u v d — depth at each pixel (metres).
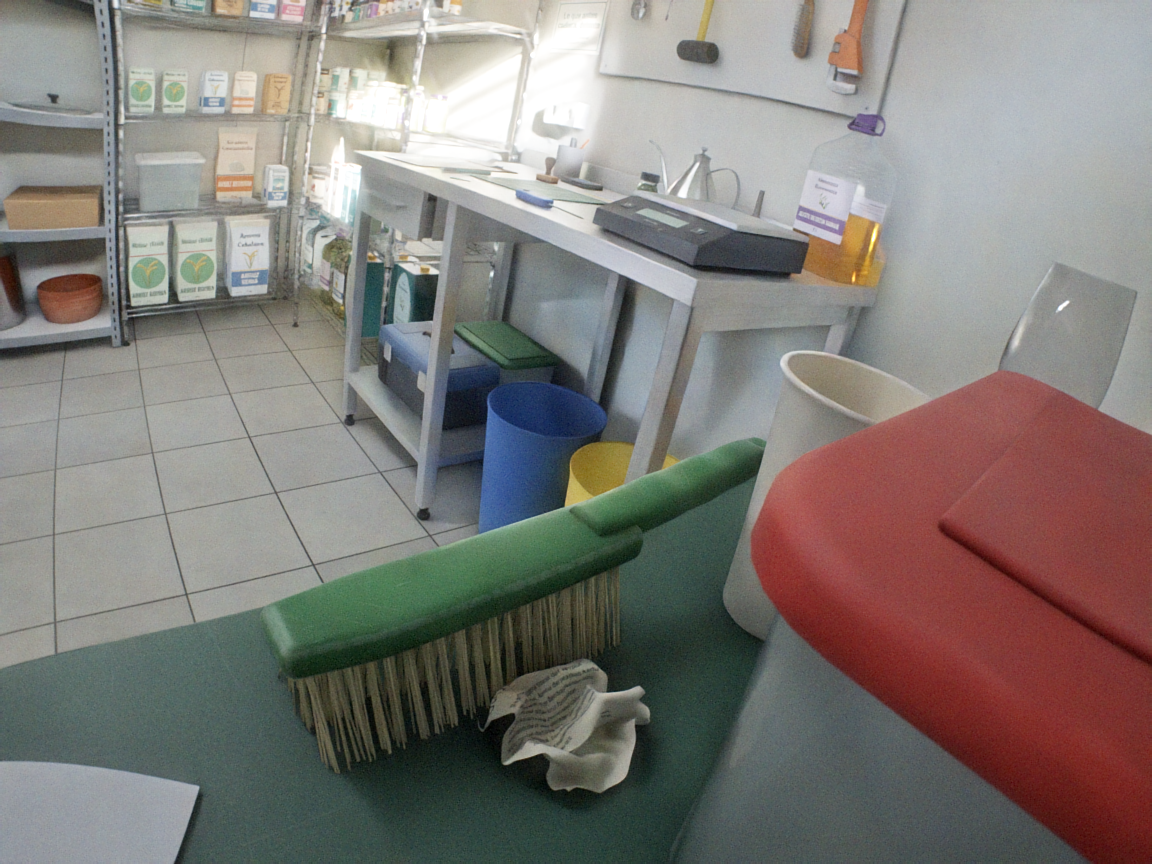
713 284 0.851
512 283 2.223
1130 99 0.774
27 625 1.025
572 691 0.248
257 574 1.381
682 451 1.721
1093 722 0.069
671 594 0.332
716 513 0.414
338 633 0.190
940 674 0.081
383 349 1.912
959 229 1.042
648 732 0.247
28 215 1.789
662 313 1.702
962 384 1.095
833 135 1.215
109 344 2.245
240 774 0.186
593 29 1.700
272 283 3.009
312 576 1.425
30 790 0.156
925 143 1.055
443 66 2.390
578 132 1.838
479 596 0.221
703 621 0.316
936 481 0.134
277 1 2.079
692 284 0.836
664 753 0.238
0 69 1.831
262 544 1.476
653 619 0.312
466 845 0.186
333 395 2.249
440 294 1.426
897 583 0.095
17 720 0.175
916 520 0.115
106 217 1.972
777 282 0.956
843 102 1.159
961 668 0.079
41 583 1.129
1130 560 0.109
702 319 0.898
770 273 1.020
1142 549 0.115
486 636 0.261
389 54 2.739
